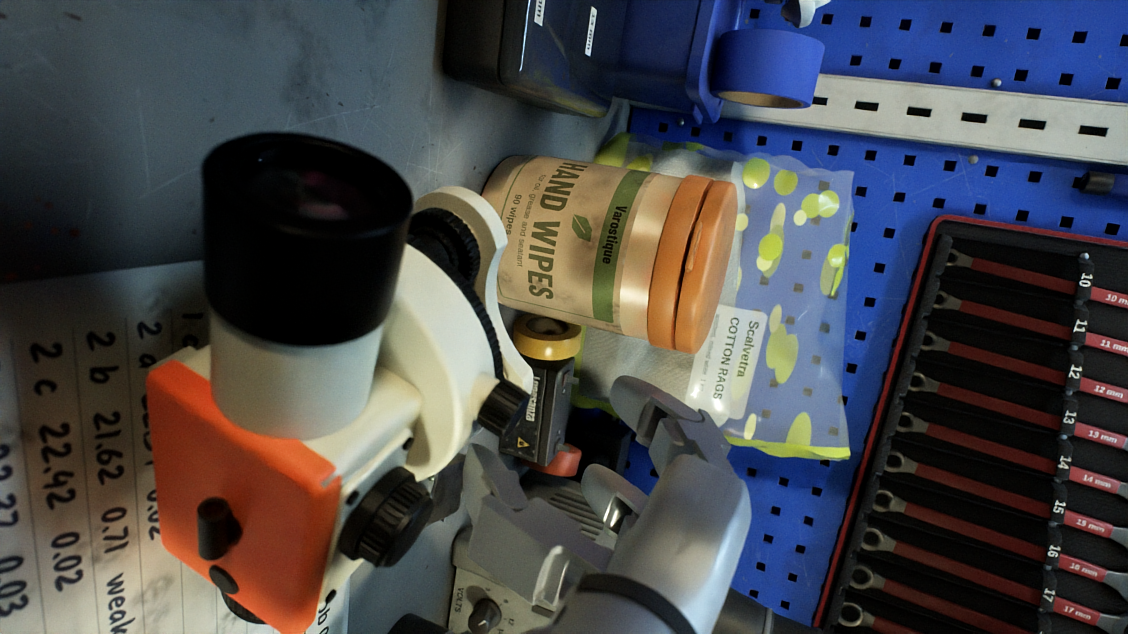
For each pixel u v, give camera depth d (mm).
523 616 545
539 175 447
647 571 205
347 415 211
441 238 260
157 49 218
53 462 218
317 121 294
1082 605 646
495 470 263
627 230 414
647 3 536
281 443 200
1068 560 640
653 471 849
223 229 156
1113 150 582
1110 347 605
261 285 162
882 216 667
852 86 650
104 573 246
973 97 615
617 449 752
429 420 245
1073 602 647
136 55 212
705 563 209
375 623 459
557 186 438
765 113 683
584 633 172
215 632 310
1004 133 610
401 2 329
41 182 195
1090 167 599
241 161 168
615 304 430
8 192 188
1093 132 611
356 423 217
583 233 423
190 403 202
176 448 218
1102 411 620
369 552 226
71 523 229
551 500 649
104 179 212
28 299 199
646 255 409
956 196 641
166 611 279
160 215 233
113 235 219
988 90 609
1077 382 614
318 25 281
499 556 239
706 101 564
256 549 229
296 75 276
